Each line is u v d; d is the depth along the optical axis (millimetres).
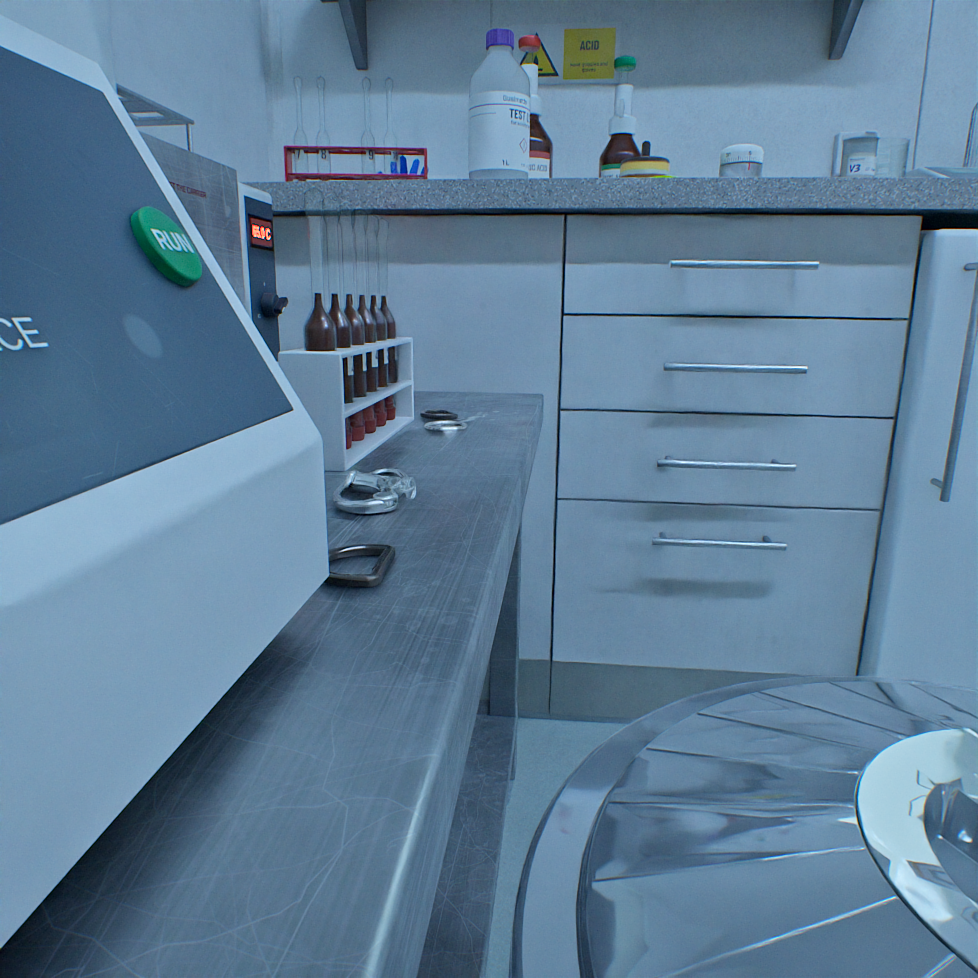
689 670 1264
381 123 1626
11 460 131
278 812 172
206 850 160
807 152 1542
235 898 147
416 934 167
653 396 1090
